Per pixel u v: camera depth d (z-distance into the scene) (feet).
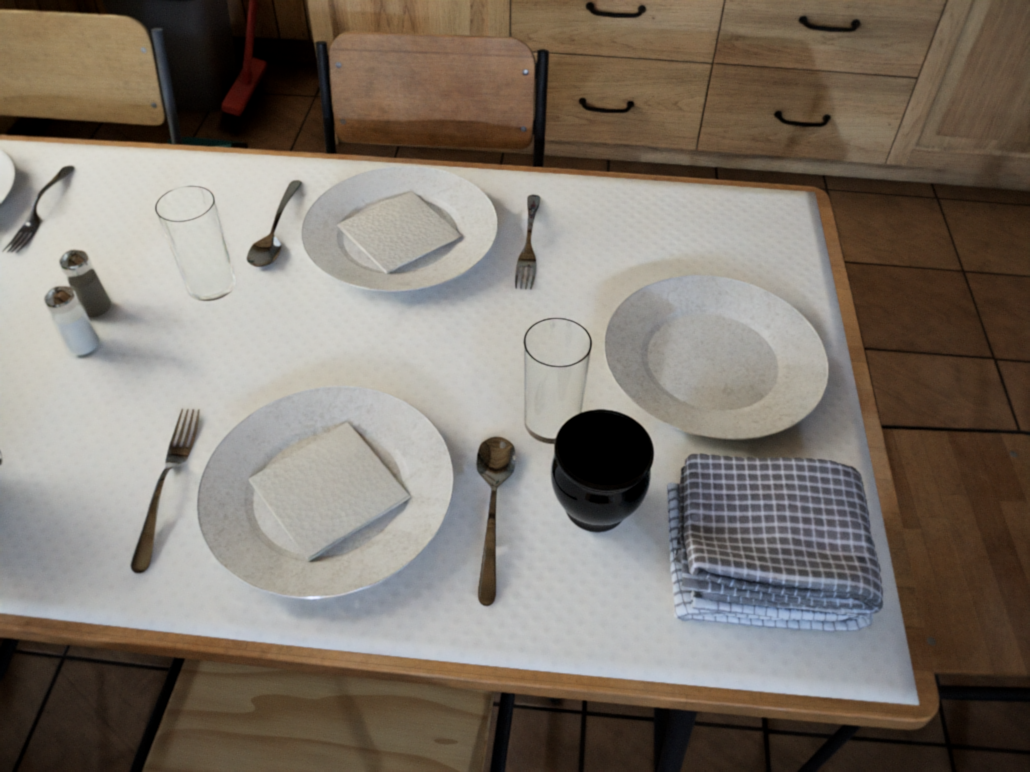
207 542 2.675
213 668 3.449
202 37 8.091
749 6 6.907
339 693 3.391
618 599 2.641
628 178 4.018
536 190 3.950
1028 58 6.978
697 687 2.466
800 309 3.466
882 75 7.235
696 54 7.258
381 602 2.627
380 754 3.242
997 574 3.751
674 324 3.376
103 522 2.797
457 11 7.186
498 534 2.785
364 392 3.076
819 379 3.141
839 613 2.498
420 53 4.405
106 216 3.808
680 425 2.996
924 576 3.743
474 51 4.384
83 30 4.532
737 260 3.653
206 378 3.201
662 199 3.917
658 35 7.167
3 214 3.815
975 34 6.884
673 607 2.625
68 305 3.089
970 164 7.765
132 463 2.949
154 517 2.765
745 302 3.421
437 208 3.827
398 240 3.646
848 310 3.467
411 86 4.506
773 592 2.443
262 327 3.373
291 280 3.547
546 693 2.492
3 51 4.647
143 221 3.787
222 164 4.062
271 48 9.183
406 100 4.550
